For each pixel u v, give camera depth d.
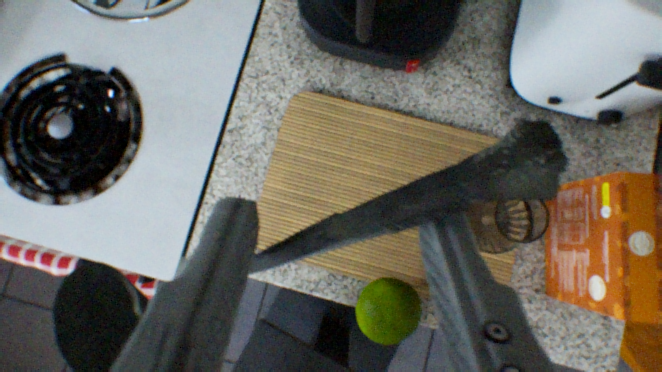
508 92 0.479
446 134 0.469
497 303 0.079
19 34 0.500
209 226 0.100
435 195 0.099
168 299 0.079
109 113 0.518
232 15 0.498
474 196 0.096
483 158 0.095
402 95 0.481
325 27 0.449
